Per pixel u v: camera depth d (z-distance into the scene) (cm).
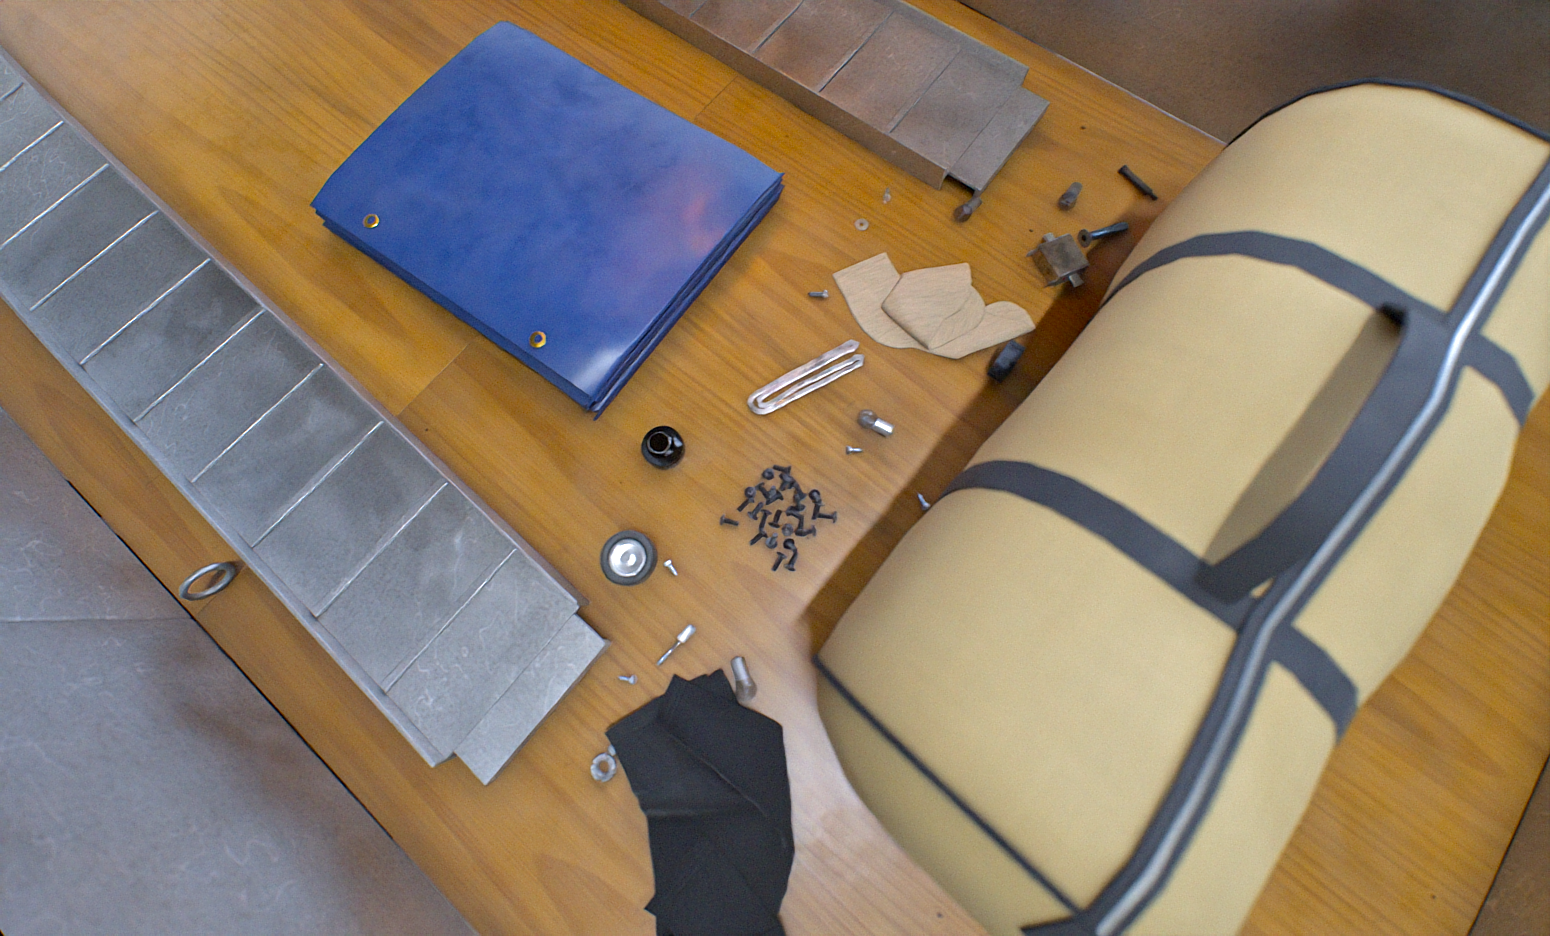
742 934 60.8
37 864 41.6
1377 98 52.5
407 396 79.9
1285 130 55.4
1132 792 35.8
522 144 83.7
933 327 77.8
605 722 68.0
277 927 49.7
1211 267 49.4
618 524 74.2
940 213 85.0
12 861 40.5
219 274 83.1
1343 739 65.2
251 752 62.2
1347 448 37.3
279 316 79.7
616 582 68.0
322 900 54.3
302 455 75.3
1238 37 76.0
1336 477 37.0
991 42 93.3
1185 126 87.8
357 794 66.8
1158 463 43.0
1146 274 55.8
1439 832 62.6
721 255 81.7
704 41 92.5
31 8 102.0
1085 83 90.6
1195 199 58.2
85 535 72.0
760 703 68.0
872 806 44.5
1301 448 42.0
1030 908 36.3
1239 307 45.7
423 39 97.2
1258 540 37.9
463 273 78.2
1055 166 86.6
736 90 92.3
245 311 81.3
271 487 74.3
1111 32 84.8
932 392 77.7
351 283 85.0
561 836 65.0
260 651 71.4
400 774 67.2
